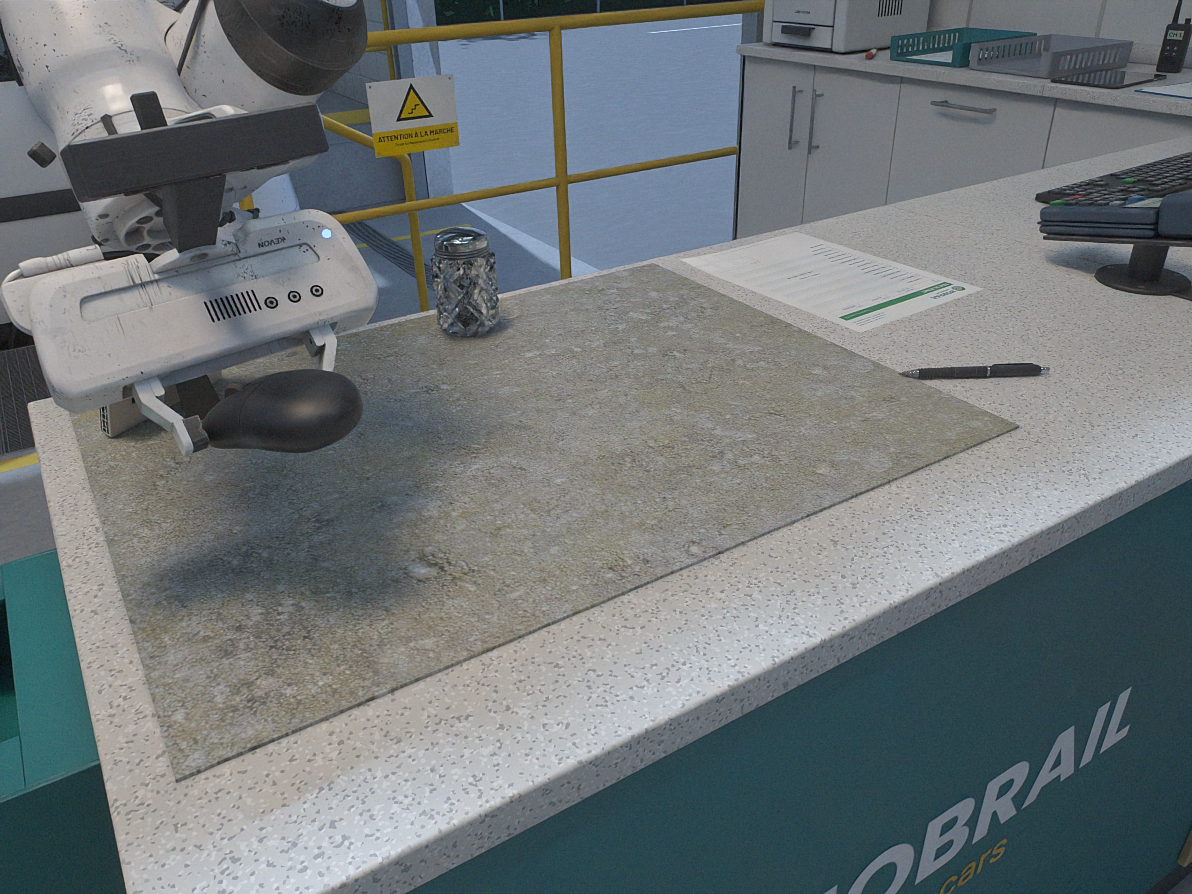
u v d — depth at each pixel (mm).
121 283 542
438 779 477
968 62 2606
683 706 517
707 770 574
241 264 580
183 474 749
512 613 587
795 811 657
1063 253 1179
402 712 519
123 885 632
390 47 7005
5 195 3400
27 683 648
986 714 764
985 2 2926
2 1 560
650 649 558
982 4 2936
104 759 495
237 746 497
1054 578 727
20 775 577
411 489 719
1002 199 1405
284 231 589
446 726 509
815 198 3143
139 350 536
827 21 2901
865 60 2781
